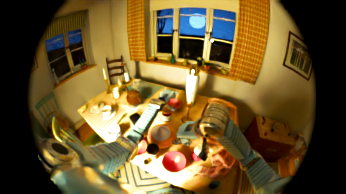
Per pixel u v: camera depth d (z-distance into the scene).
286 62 0.665
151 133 0.570
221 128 0.204
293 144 0.625
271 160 0.928
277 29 0.554
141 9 1.048
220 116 0.217
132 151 0.329
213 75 1.279
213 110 0.234
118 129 0.627
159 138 0.540
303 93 0.623
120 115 0.789
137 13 1.099
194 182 0.402
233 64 1.006
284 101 0.881
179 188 0.871
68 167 0.064
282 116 0.976
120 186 0.063
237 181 0.845
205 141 0.270
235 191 0.739
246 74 0.979
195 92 0.791
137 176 0.965
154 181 0.935
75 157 0.100
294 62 0.583
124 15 1.294
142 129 0.437
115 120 0.739
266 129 0.942
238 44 0.860
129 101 0.820
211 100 0.923
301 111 0.717
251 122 1.275
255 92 1.094
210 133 0.235
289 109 0.863
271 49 0.729
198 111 0.854
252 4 0.513
